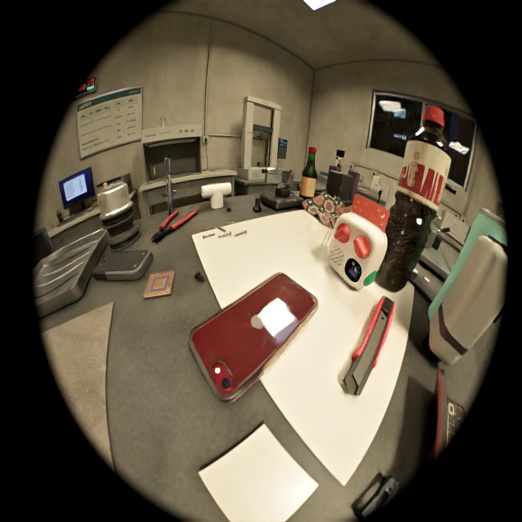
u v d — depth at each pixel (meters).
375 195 1.555
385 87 1.184
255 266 0.222
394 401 0.080
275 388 0.101
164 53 0.730
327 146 2.484
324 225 0.382
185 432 0.064
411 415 0.064
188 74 1.080
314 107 2.363
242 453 0.059
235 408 0.087
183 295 0.167
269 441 0.067
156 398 0.076
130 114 0.897
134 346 0.101
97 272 0.141
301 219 0.395
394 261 0.179
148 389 0.078
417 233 0.142
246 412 0.086
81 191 0.751
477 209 0.647
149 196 1.177
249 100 1.467
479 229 0.064
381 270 0.200
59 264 0.129
